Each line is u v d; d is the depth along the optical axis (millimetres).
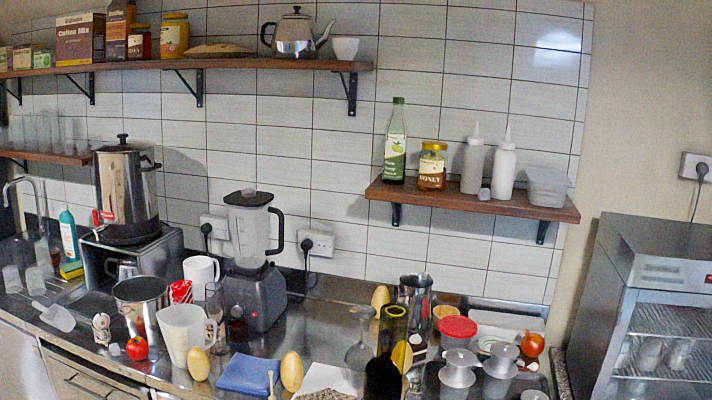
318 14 1353
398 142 1249
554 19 1174
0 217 1879
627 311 941
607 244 1114
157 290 1351
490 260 1413
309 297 1615
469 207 1175
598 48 1167
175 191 1667
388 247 1494
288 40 1215
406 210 1444
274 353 1280
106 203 1395
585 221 1307
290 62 1180
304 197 1527
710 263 855
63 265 1624
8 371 1466
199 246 1702
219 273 1656
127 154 1368
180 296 1391
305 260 1523
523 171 1314
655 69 1131
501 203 1166
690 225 1103
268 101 1472
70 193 1842
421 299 1330
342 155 1453
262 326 1364
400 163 1268
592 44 1169
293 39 1214
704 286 871
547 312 1399
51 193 1884
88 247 1499
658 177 1207
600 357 1011
